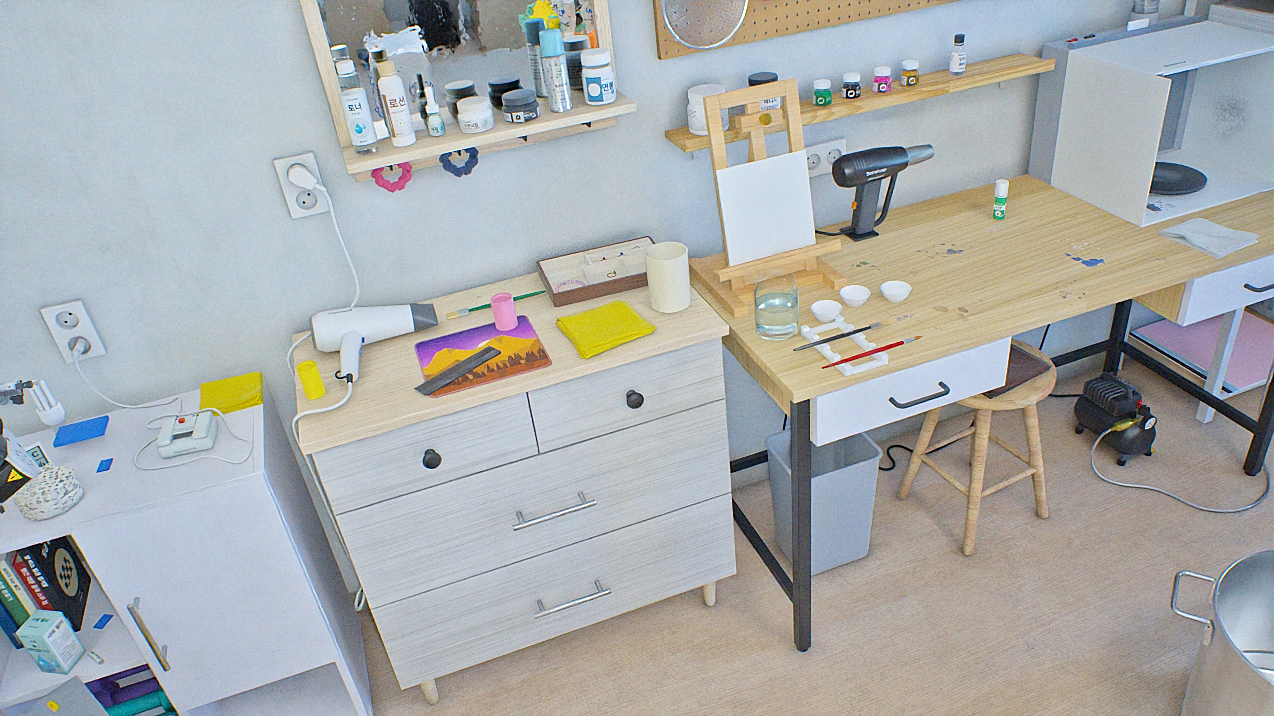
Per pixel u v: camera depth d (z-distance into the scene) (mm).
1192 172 2168
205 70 1607
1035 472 2250
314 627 1764
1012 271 1910
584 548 1899
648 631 2152
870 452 2151
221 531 1593
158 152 1645
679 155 2002
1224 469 2394
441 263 1936
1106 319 2745
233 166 1701
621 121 1919
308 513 1943
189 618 1657
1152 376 2768
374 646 2200
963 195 2252
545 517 1769
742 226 1876
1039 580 2151
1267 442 2301
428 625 1857
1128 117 1964
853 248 2074
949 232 2091
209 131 1657
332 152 1750
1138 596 2079
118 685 2038
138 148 1630
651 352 1702
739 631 2123
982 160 2292
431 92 1684
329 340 1755
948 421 2692
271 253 1803
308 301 1877
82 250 1680
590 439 1769
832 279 1917
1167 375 2542
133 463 1643
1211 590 1702
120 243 1697
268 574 1669
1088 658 1955
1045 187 2242
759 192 1865
